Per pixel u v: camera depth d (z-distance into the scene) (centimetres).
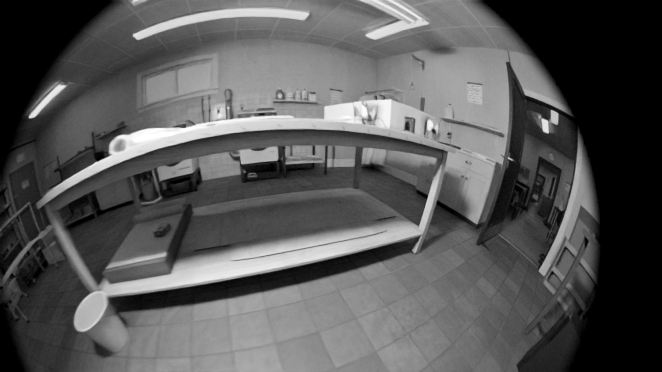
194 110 242.6
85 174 34.8
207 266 91.9
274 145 61.5
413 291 100.0
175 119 238.1
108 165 38.6
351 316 89.4
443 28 68.0
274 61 231.7
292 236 114.0
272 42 205.5
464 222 182.3
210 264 93.3
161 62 160.8
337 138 66.4
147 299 91.8
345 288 106.0
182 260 95.3
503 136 109.0
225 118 270.9
